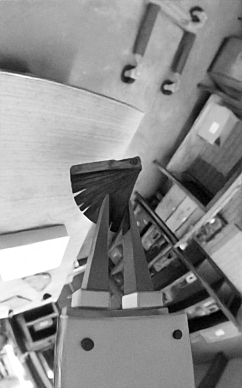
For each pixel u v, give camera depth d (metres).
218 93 1.141
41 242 0.243
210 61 1.119
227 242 1.707
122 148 0.239
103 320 0.066
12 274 0.251
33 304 0.577
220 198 1.233
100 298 0.085
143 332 0.068
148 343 0.064
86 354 0.052
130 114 0.201
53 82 0.125
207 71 1.186
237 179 1.112
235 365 1.278
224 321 1.319
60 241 0.270
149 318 0.074
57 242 0.266
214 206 1.278
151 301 0.094
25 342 1.608
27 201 0.206
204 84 1.309
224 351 1.580
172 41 0.839
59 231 0.275
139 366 0.055
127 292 0.109
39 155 0.171
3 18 0.368
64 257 0.395
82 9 0.499
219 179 1.750
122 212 0.150
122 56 0.792
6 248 0.205
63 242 0.276
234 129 1.540
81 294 0.082
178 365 0.059
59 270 0.441
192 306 1.567
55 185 0.216
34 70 0.621
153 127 1.395
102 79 0.849
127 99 1.046
